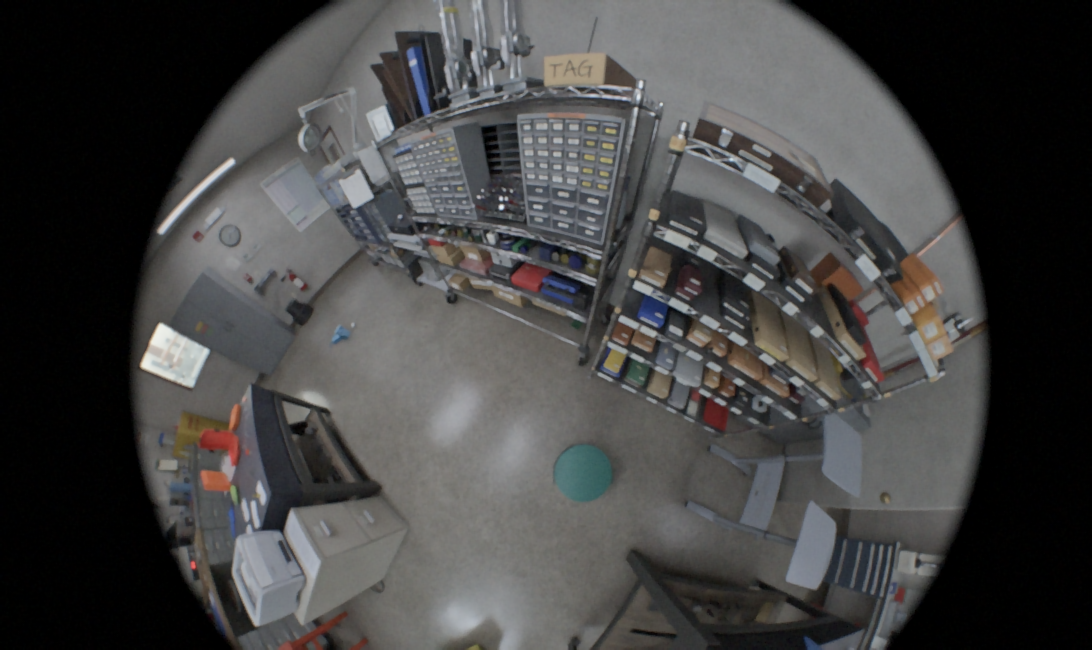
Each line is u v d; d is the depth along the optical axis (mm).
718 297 599
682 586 631
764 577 715
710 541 964
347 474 924
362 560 565
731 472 1182
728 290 528
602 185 502
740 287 543
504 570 929
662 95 352
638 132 546
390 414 1355
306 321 1853
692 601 573
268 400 623
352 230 1633
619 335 969
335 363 1547
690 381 880
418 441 1282
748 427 1331
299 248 1430
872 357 228
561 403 1442
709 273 660
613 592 857
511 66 219
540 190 603
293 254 1377
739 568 814
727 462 1220
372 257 2072
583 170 479
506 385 1493
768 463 821
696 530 1017
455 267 1342
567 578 916
